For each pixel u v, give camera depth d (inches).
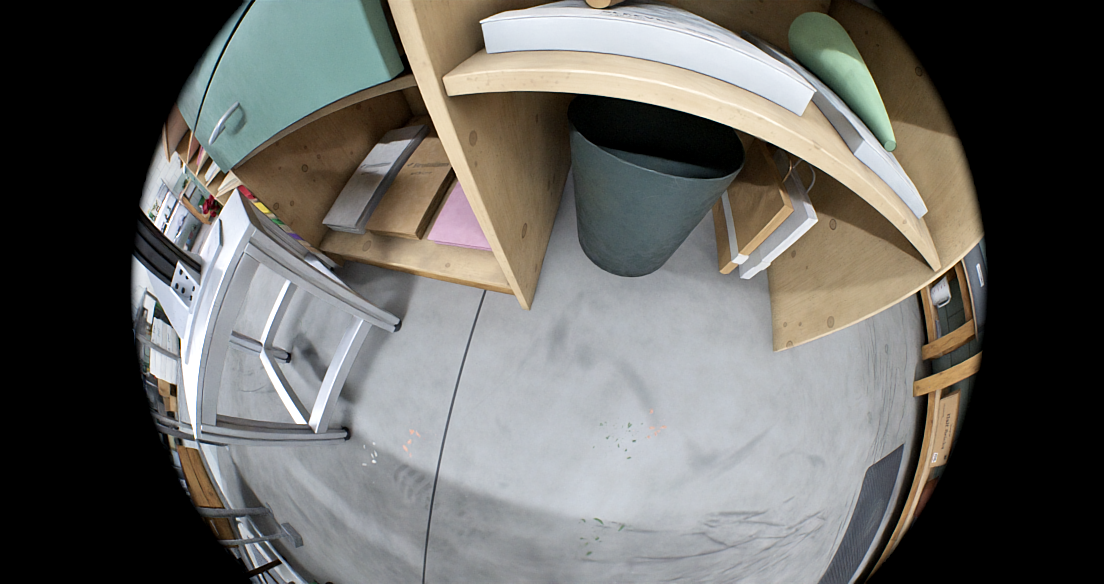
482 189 9.85
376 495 16.27
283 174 14.58
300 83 3.49
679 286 24.36
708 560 12.57
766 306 23.04
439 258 20.57
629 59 5.13
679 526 15.08
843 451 14.34
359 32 2.70
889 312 20.54
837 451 14.66
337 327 23.61
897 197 3.68
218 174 11.81
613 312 23.59
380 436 19.04
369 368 21.80
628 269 23.05
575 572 13.61
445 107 5.95
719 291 23.98
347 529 13.51
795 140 4.23
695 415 19.45
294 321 23.96
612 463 18.31
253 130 4.52
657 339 22.42
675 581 11.90
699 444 18.33
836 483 12.58
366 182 22.68
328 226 22.18
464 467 18.30
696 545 13.77
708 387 20.36
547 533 15.69
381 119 25.80
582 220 21.04
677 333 22.54
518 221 15.47
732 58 4.10
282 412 18.70
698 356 21.57
